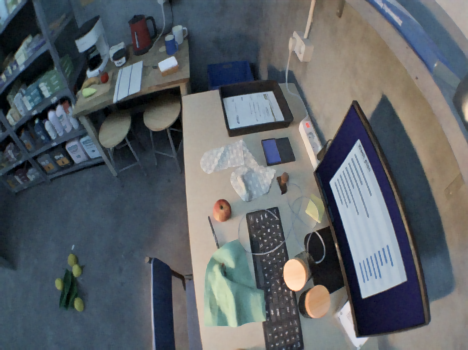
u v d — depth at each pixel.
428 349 0.254
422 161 0.355
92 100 1.044
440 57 0.152
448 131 0.136
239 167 0.836
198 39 1.513
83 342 1.011
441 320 0.233
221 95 0.949
